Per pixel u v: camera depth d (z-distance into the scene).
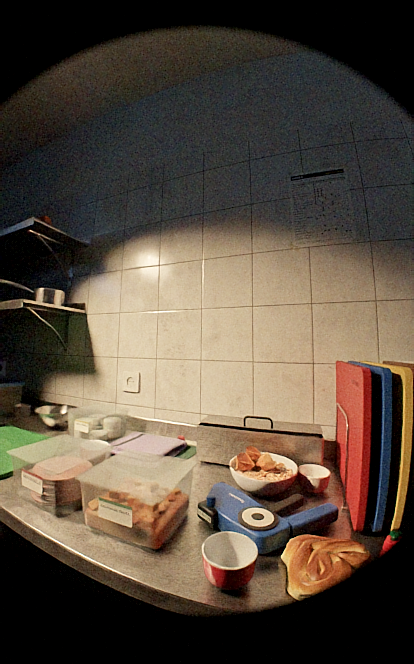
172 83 1.186
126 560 0.357
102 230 1.249
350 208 0.832
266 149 0.971
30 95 1.148
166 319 1.056
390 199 0.785
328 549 0.327
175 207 1.100
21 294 1.451
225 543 0.360
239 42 0.941
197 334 0.997
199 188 1.065
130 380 1.089
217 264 0.997
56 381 1.260
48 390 1.277
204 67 1.092
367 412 0.409
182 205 1.088
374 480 0.422
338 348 0.807
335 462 0.667
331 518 0.433
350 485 0.479
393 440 0.431
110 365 1.139
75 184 1.378
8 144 1.510
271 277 0.913
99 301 1.204
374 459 0.436
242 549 0.350
